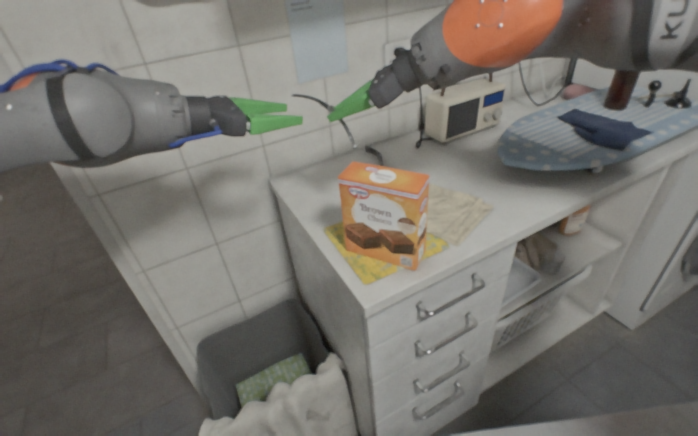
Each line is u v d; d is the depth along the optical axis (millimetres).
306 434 1052
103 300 1972
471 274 811
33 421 1473
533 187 900
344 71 993
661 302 1539
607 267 1368
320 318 1139
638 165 936
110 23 714
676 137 1031
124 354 1688
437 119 1080
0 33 650
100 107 435
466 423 1326
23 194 3000
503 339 1370
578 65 1359
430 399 1058
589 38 497
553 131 989
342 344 981
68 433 1423
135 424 1428
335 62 968
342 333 934
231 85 875
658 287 1384
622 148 877
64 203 2827
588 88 1247
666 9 418
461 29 516
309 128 1029
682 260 1344
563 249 1279
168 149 547
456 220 817
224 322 1238
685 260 1320
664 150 982
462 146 1099
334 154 1112
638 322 1521
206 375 1110
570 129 990
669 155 961
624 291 1511
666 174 1196
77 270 2186
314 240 813
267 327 1301
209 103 572
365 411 1023
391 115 1140
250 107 644
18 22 654
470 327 862
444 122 1064
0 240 2505
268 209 1097
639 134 934
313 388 1025
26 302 2011
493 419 1329
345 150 1123
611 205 1273
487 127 1162
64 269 2204
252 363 1356
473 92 1070
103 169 835
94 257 2270
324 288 936
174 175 917
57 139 417
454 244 761
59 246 2392
